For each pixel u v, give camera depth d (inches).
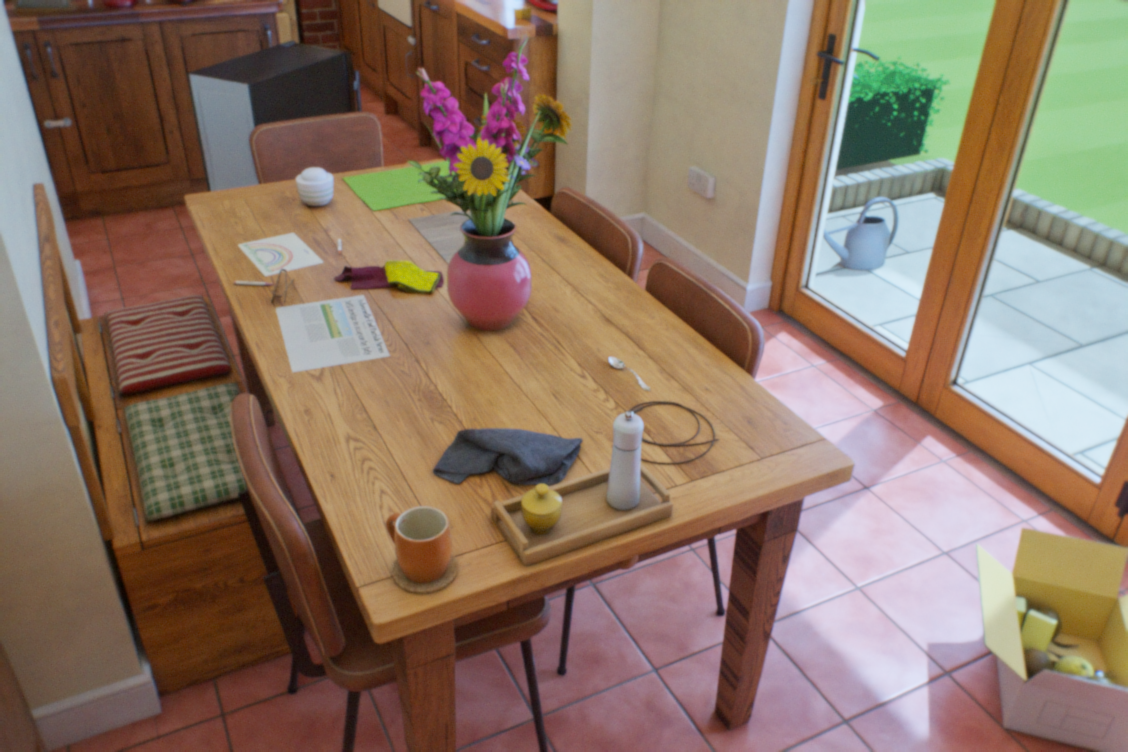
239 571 81.98
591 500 62.48
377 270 89.55
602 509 61.74
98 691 79.66
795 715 84.75
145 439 84.90
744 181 141.85
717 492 63.91
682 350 79.72
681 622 93.81
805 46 129.33
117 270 156.47
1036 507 110.08
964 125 109.99
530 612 69.74
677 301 87.13
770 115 133.07
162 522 77.95
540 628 69.58
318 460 65.90
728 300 81.72
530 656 73.24
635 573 99.45
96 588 74.97
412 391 73.52
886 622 94.42
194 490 79.10
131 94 165.77
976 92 107.42
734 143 141.94
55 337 71.16
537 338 80.89
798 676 88.46
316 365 76.40
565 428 69.80
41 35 155.11
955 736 83.27
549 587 62.55
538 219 102.63
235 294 86.43
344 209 103.77
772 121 133.14
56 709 78.27
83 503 70.85
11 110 94.45
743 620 75.91
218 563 80.56
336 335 80.53
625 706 85.18
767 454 67.65
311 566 58.14
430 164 115.95
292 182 110.22
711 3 139.30
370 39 229.22
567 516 61.07
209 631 83.73
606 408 72.13
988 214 109.70
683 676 88.16
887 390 130.26
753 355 77.69
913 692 87.21
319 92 141.56
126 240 166.41
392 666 65.54
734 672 79.47
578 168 162.87
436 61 191.58
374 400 72.35
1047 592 91.37
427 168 114.84
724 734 82.90
